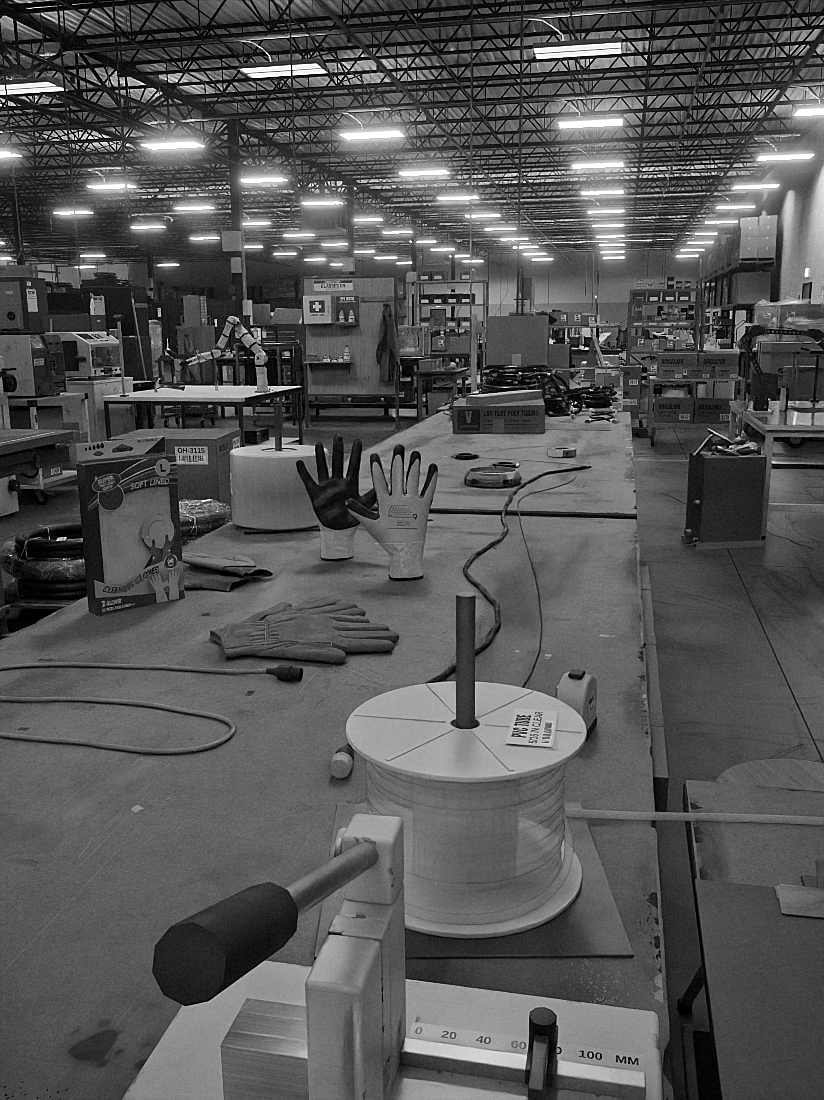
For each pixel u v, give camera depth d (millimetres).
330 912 794
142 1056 645
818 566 5420
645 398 13398
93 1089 617
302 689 1287
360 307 12323
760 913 787
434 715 843
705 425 10395
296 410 14160
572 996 697
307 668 1366
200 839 915
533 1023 554
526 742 783
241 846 902
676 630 4335
